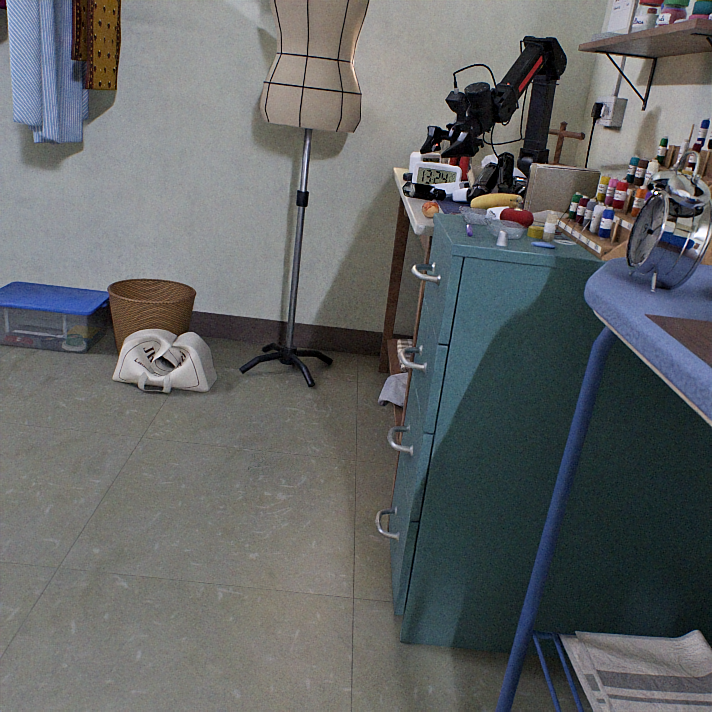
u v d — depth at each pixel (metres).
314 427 2.292
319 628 1.444
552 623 1.416
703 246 0.857
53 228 2.830
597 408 1.266
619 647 1.102
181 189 2.776
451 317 1.215
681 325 0.757
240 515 1.784
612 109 2.260
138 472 1.916
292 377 2.660
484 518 1.340
